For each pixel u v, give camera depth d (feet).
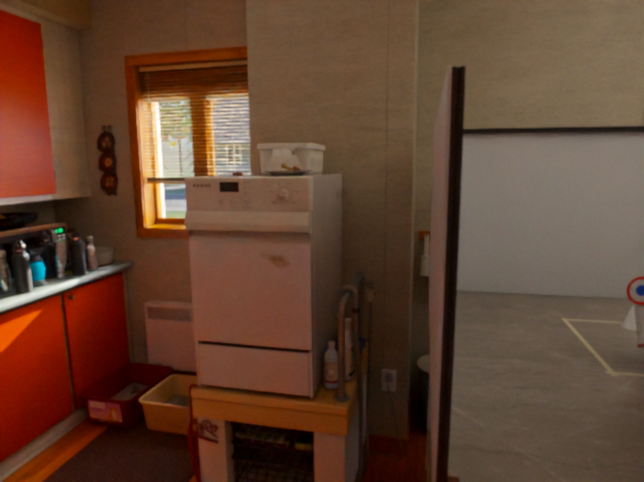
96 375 8.897
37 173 8.266
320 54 6.739
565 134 5.966
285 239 5.059
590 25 7.145
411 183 6.750
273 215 4.965
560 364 4.136
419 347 8.655
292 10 6.725
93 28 9.097
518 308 5.767
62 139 8.897
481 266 6.487
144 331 10.009
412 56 6.455
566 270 6.241
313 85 6.838
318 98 6.853
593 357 4.273
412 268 8.038
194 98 9.055
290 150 6.622
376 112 6.696
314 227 5.130
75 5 8.644
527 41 7.390
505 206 6.282
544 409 3.377
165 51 8.831
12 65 7.662
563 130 5.905
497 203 6.299
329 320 6.107
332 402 5.272
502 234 6.352
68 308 8.142
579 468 2.705
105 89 9.258
